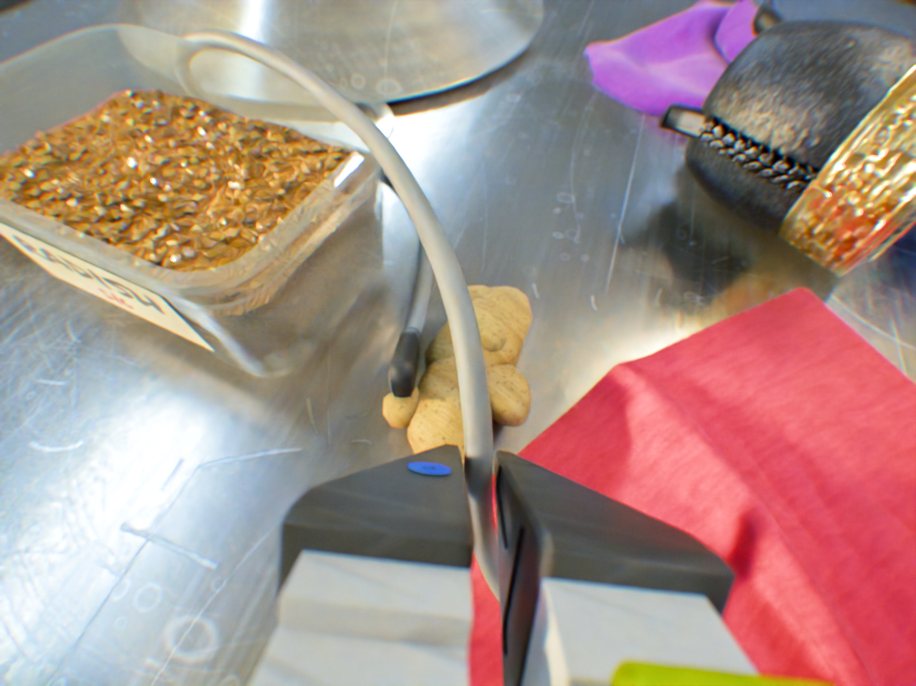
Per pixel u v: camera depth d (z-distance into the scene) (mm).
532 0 391
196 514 157
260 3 296
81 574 145
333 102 160
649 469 169
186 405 179
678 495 164
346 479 76
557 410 184
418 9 310
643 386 178
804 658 138
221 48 189
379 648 51
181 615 140
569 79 336
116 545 150
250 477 164
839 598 148
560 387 190
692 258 236
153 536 152
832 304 221
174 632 138
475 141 287
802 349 204
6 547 149
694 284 225
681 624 55
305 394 184
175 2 315
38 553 148
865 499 167
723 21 339
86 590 143
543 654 55
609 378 184
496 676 133
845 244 194
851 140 178
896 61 174
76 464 165
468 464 110
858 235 187
